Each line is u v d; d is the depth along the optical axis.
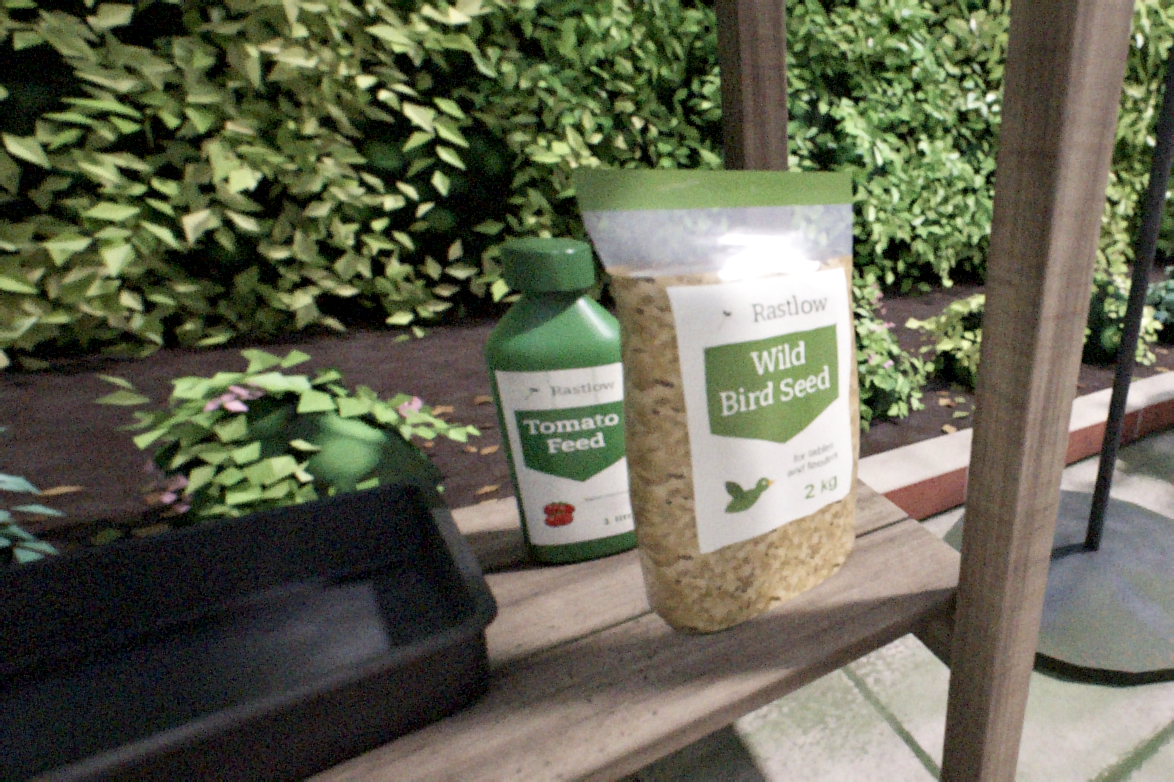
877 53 1.985
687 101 1.820
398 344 1.372
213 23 1.135
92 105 1.059
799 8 1.633
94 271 1.133
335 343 1.349
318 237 1.307
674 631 0.418
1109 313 1.596
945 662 0.513
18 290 1.070
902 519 0.562
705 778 0.589
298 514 0.417
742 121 0.568
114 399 0.722
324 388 0.797
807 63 1.813
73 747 0.327
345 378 1.197
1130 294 0.755
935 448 1.061
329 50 1.224
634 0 1.487
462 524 0.505
